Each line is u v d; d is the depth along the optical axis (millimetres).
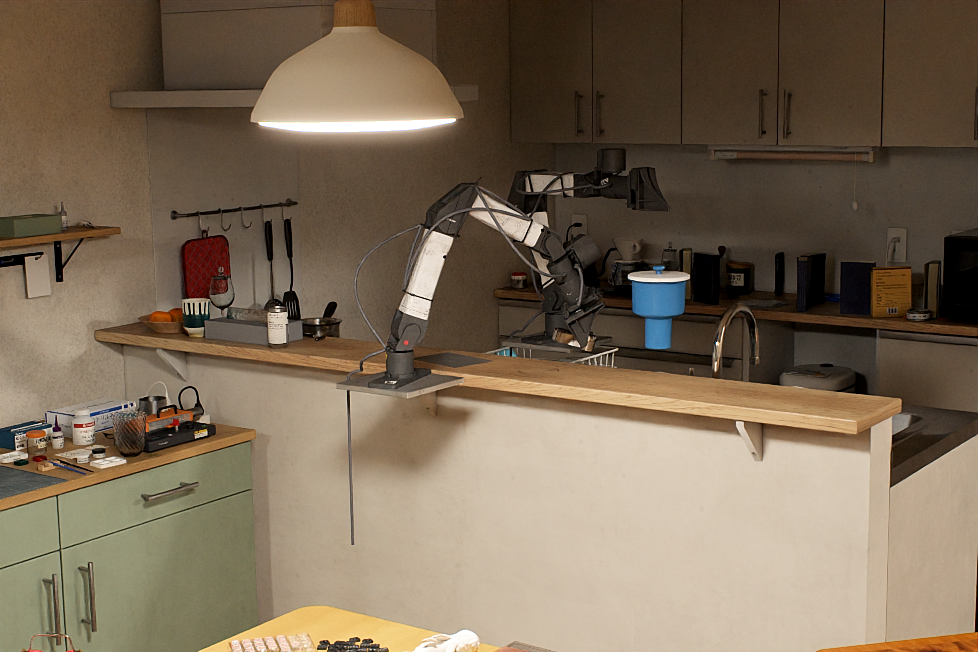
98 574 3656
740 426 3212
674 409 3286
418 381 3449
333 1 4047
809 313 5215
